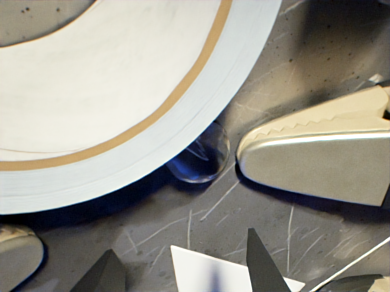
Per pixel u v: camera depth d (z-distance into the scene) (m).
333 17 0.206
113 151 0.145
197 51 0.137
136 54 0.151
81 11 0.167
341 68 0.224
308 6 0.198
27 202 0.144
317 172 0.226
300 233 0.288
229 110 0.213
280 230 0.279
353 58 0.223
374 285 0.343
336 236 0.304
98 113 0.147
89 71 0.155
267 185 0.230
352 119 0.220
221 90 0.146
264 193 0.254
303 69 0.216
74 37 0.163
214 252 0.268
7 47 0.163
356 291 0.334
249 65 0.145
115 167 0.148
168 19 0.145
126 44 0.154
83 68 0.156
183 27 0.141
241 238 0.269
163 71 0.143
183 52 0.140
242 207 0.254
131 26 0.154
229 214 0.254
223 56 0.140
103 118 0.145
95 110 0.147
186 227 0.247
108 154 0.145
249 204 0.255
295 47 0.207
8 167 0.135
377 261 0.343
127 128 0.142
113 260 0.172
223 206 0.248
